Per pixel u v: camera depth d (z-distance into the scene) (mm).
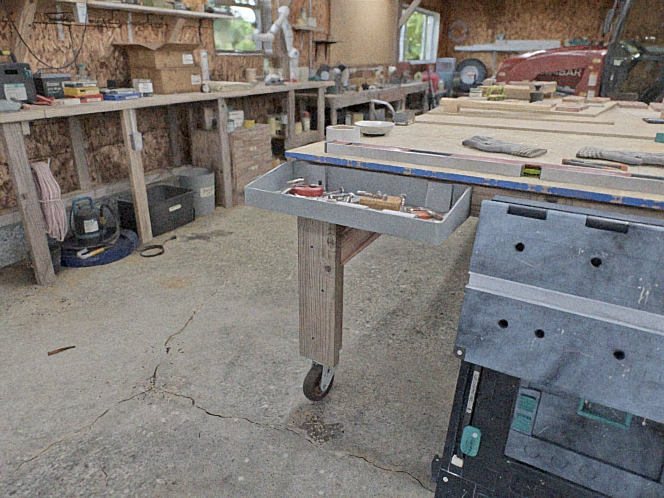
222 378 1968
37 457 1576
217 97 3685
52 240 3215
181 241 3380
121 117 3015
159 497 1440
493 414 1167
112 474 1516
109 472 1523
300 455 1596
